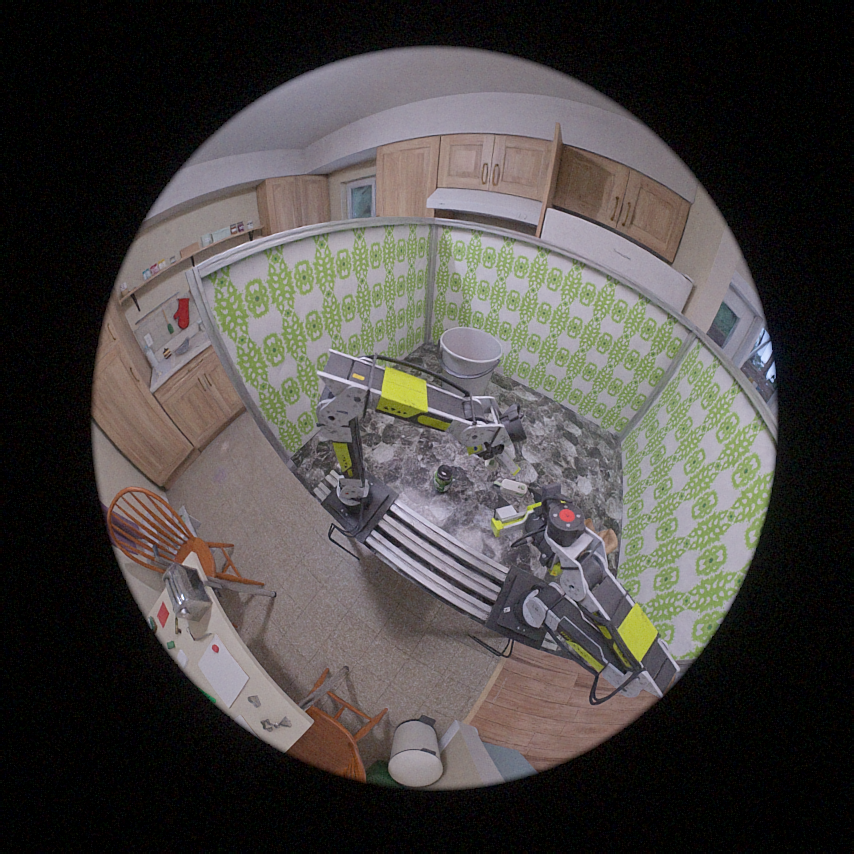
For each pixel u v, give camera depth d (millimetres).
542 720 520
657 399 685
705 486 293
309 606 969
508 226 1255
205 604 346
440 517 665
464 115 618
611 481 772
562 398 1049
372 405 315
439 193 1044
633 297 580
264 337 480
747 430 175
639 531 518
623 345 712
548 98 352
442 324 1206
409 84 423
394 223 643
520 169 764
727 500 198
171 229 606
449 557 585
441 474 669
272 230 1420
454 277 991
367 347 903
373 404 314
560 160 612
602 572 249
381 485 671
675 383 565
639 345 662
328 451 782
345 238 547
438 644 927
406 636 948
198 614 309
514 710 608
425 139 827
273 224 1389
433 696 701
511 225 1238
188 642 224
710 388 350
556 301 797
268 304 447
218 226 1037
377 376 323
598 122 326
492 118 580
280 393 606
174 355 1094
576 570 241
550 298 805
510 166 776
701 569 197
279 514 1322
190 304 1169
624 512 662
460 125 679
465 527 648
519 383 1146
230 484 1374
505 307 950
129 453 658
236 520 1202
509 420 407
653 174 349
